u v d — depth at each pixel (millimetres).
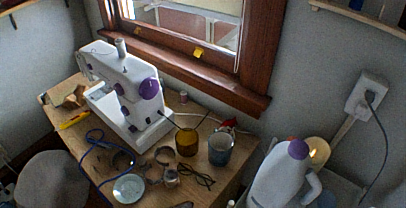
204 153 702
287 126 680
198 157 690
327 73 490
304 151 373
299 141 392
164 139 746
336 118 537
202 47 780
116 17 1046
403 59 338
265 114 718
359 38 390
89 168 643
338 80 479
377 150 486
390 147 452
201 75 742
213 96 822
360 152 531
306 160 392
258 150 852
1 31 834
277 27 498
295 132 669
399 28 284
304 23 462
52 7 1029
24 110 1136
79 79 1037
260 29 533
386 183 506
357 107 422
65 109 860
